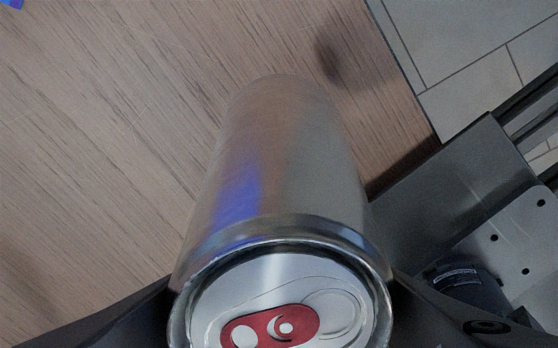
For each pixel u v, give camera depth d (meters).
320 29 0.314
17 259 0.361
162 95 0.322
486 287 0.314
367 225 0.123
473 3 1.048
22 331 0.386
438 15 1.051
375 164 0.356
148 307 0.105
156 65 0.314
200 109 0.328
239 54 0.316
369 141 0.348
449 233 0.344
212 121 0.332
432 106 1.132
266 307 0.112
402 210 0.332
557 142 1.200
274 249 0.106
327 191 0.124
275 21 0.310
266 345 0.116
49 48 0.306
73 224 0.354
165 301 0.113
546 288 0.371
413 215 0.335
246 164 0.135
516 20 1.071
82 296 0.379
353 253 0.107
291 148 0.143
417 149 0.354
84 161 0.336
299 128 0.160
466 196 0.333
